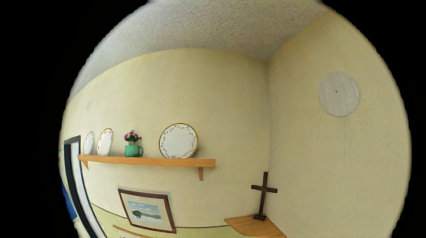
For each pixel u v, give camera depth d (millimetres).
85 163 209
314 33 150
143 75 354
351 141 181
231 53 486
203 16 178
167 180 466
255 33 312
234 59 497
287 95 439
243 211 599
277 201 515
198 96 472
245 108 546
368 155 126
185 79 440
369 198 102
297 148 407
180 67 419
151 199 427
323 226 232
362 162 145
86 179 222
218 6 122
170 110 441
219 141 524
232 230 592
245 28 281
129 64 287
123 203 363
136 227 401
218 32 311
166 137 435
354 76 111
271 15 161
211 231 552
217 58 469
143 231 418
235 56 496
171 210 478
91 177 257
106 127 309
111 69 216
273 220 524
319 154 301
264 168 609
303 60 286
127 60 266
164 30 195
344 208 178
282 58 408
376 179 92
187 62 425
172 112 445
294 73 362
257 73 547
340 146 220
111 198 339
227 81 504
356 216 127
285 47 355
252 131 568
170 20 140
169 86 420
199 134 494
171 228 468
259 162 596
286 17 147
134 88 350
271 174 589
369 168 120
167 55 376
